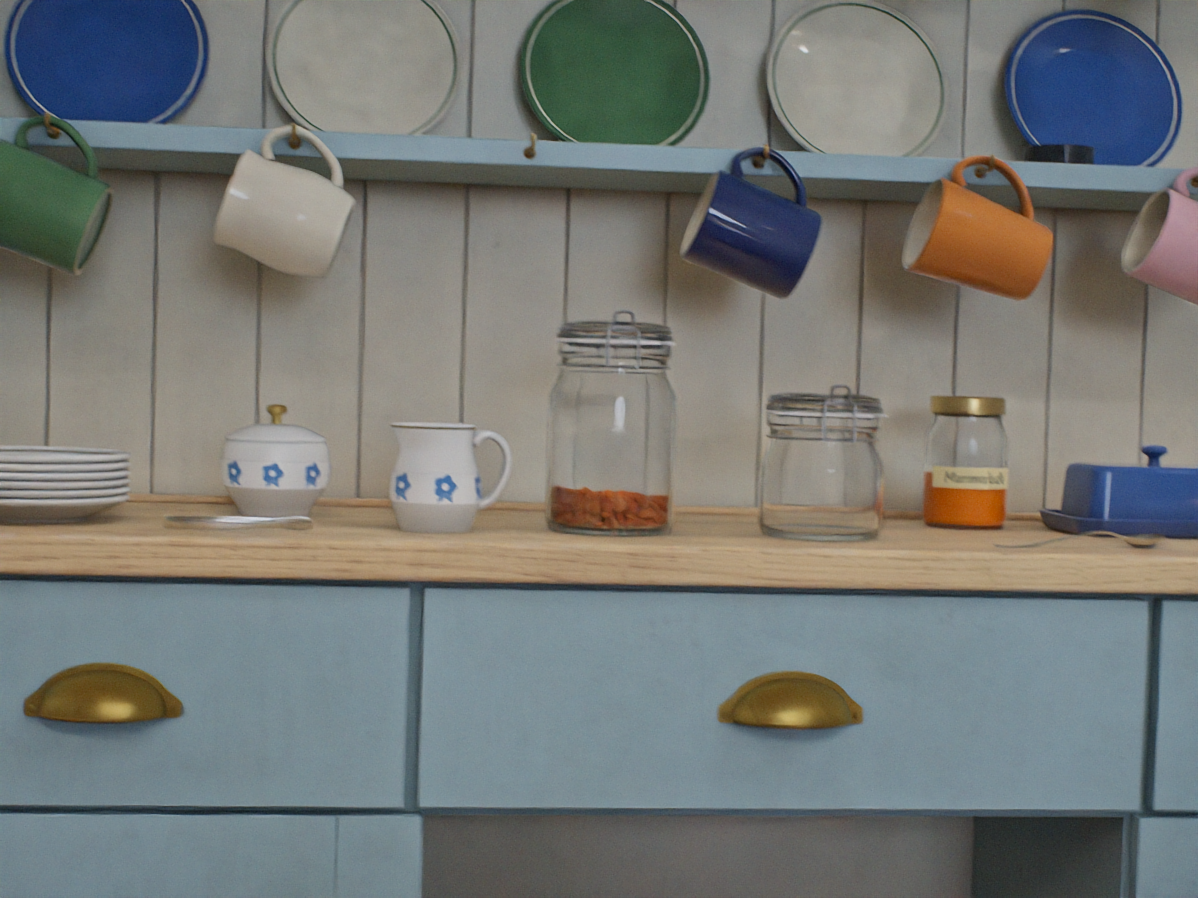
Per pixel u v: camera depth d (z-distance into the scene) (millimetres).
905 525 1718
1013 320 1891
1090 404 1903
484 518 1655
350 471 1823
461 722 1452
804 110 1823
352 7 1799
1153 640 1526
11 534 1398
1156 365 1909
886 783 1491
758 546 1471
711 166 1656
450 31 1801
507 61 1823
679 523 1664
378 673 1443
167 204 1793
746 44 1849
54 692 1402
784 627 1477
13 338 1783
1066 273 1895
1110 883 1560
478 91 1822
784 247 1606
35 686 1415
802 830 1891
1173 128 1864
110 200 1599
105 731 1422
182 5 1777
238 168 1558
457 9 1816
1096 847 1592
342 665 1440
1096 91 1870
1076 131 1854
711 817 1880
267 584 1433
